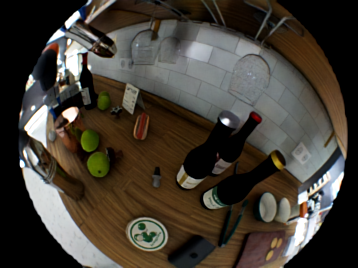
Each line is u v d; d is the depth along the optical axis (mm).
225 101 367
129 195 211
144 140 345
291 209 182
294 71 148
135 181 242
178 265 86
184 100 450
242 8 52
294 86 180
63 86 500
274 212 187
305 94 158
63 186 88
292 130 263
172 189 255
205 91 382
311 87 120
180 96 447
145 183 247
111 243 99
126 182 232
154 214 196
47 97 100
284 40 68
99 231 108
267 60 196
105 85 589
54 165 74
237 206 246
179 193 251
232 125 115
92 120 337
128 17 163
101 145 279
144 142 340
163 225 166
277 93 240
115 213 164
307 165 252
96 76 644
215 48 261
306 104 172
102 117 365
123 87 559
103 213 150
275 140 332
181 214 211
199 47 282
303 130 224
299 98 186
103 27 186
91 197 163
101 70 587
